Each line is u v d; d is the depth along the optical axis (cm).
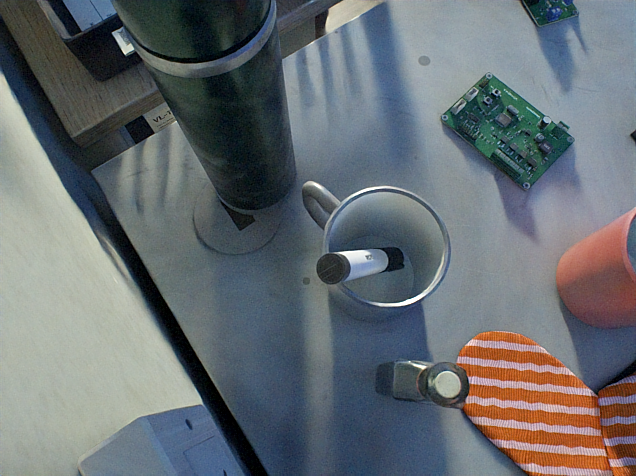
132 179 40.9
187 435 19.0
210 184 40.4
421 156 41.1
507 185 40.2
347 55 44.3
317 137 41.8
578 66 43.6
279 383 35.7
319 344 36.5
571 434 33.8
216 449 21.0
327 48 44.6
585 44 44.3
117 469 15.6
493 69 43.6
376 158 41.1
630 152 40.9
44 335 19.4
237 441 38.5
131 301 34.7
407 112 42.4
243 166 30.8
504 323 36.8
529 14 45.4
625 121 41.8
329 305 37.4
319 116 42.4
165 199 40.3
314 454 34.2
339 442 34.4
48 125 44.7
